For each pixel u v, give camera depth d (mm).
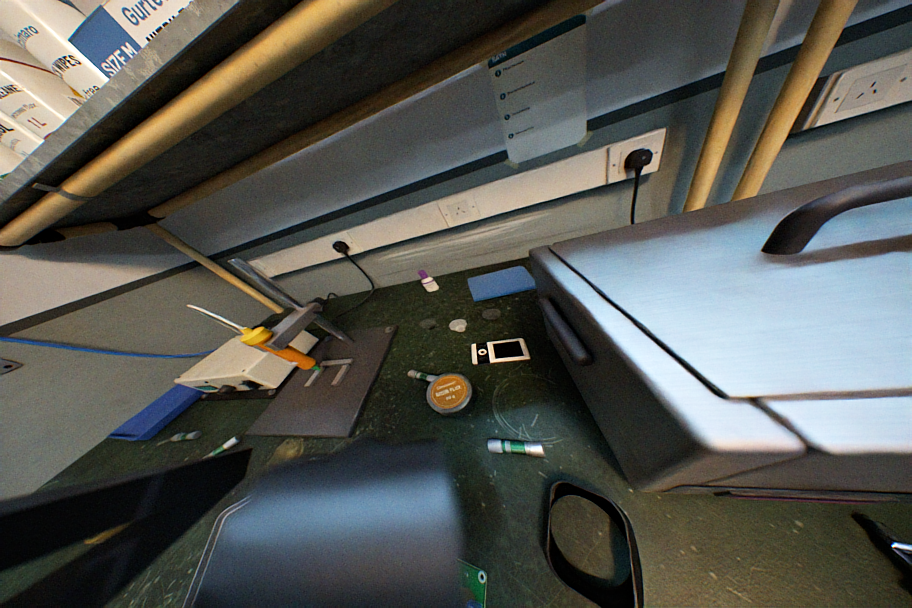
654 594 131
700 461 71
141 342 552
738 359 75
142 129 239
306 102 321
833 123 378
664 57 340
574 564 148
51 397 430
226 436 350
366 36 235
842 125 379
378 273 727
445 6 231
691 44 328
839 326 74
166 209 537
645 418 93
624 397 108
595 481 180
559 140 425
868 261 92
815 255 102
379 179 507
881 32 307
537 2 278
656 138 383
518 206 497
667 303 104
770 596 120
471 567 159
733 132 397
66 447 428
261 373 397
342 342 475
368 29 226
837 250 101
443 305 501
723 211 161
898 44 313
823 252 103
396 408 299
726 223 147
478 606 141
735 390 68
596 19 319
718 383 71
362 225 565
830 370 65
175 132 243
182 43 178
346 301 711
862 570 119
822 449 56
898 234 99
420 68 328
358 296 718
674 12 309
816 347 71
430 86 347
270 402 390
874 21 301
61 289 477
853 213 119
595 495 162
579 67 353
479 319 415
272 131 372
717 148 365
